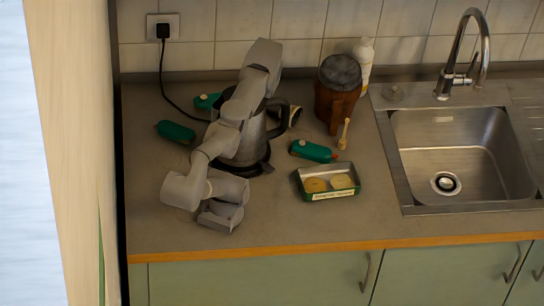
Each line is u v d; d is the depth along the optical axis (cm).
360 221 233.1
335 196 236.7
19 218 59.9
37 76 53.2
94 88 132.4
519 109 264.9
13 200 58.5
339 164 241.7
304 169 239.9
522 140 256.4
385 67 267.7
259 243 226.0
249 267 235.0
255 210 232.8
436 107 262.4
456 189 264.3
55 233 61.5
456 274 250.1
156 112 252.8
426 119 265.1
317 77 245.9
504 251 244.8
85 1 116.7
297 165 244.0
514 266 244.4
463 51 268.1
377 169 245.3
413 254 240.3
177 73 258.9
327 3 248.2
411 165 269.3
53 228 61.1
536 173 248.5
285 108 234.6
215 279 237.0
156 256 222.8
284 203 235.0
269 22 250.5
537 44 270.0
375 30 257.7
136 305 241.5
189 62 257.5
